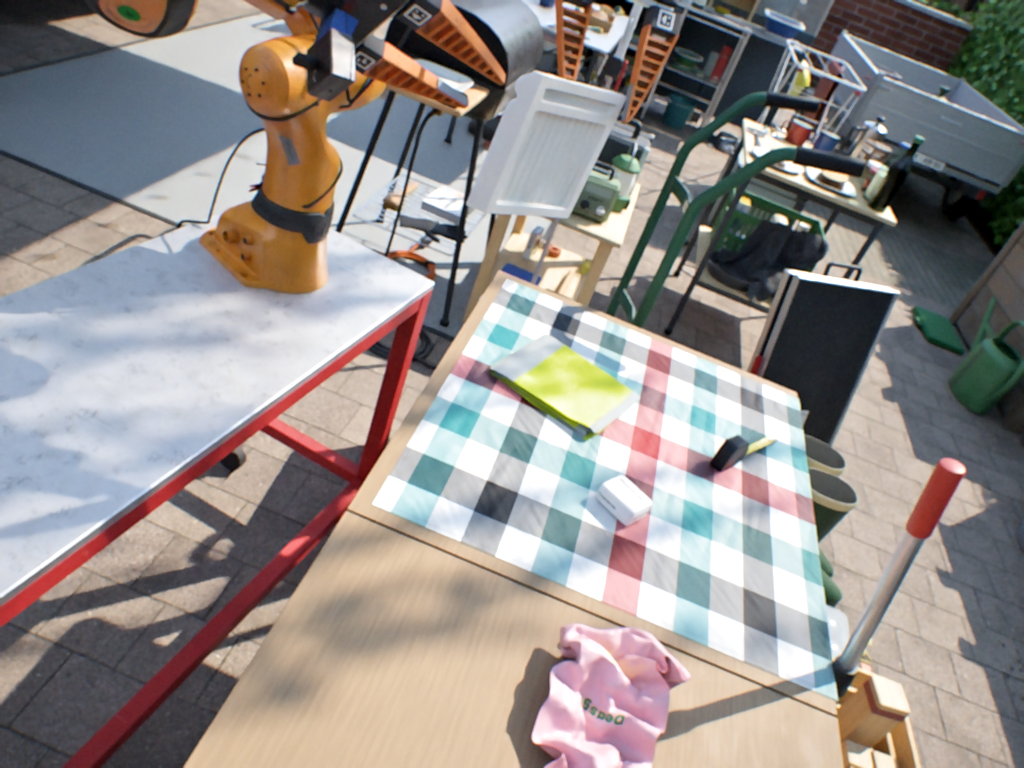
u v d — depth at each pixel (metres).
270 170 1.179
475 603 0.840
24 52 3.382
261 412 1.050
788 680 0.890
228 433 0.993
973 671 2.138
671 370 1.365
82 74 3.377
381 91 1.205
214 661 1.502
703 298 3.536
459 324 2.721
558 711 0.734
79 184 2.679
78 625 1.475
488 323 1.300
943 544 2.579
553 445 1.096
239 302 1.211
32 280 2.213
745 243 3.098
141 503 0.887
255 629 1.581
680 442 1.199
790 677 0.893
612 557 0.958
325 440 2.071
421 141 3.982
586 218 2.494
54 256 2.331
